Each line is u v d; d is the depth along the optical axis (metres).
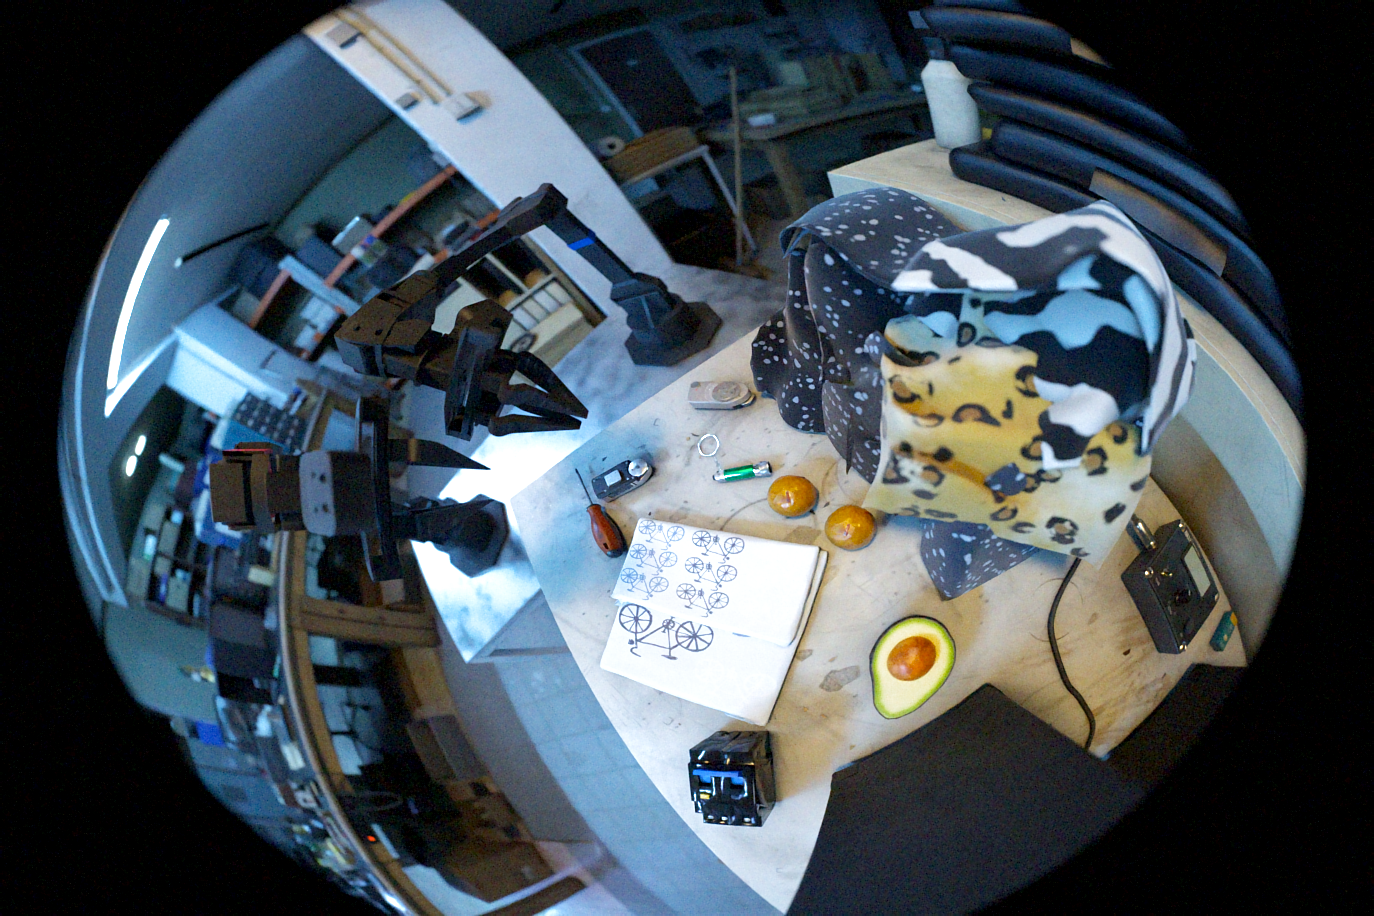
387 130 1.438
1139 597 0.135
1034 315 0.133
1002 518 0.173
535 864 0.567
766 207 1.889
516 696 1.155
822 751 0.216
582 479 0.467
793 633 0.273
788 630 0.275
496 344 0.261
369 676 1.560
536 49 1.331
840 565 0.301
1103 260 0.064
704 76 2.113
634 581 0.352
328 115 0.649
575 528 0.435
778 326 0.335
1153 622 0.111
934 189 0.245
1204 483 0.106
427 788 0.989
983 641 0.212
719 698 0.269
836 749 0.213
